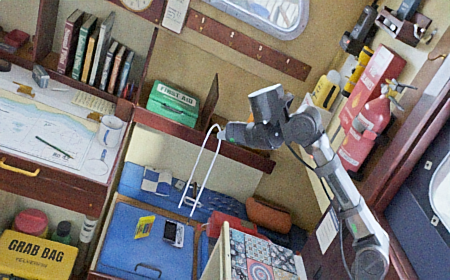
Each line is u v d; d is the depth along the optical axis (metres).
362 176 1.208
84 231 1.816
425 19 1.154
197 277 1.681
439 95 0.999
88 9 1.779
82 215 1.861
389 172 1.093
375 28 1.402
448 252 0.909
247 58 1.616
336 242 1.230
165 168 2.045
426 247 0.968
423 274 0.955
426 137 1.034
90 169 1.359
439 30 1.097
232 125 0.888
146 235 1.661
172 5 1.494
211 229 1.793
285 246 2.070
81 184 1.290
